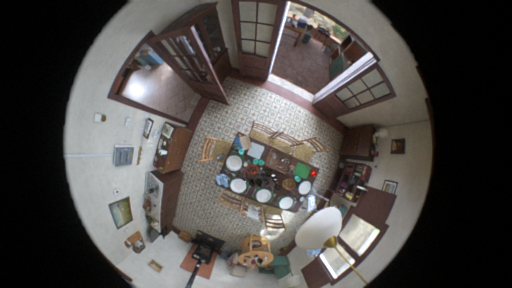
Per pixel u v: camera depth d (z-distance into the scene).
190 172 2.404
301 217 2.357
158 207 1.462
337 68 1.986
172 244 1.730
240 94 2.467
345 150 2.150
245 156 1.661
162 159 1.617
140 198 1.278
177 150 1.924
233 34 1.291
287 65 2.503
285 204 1.622
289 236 2.332
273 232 2.342
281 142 1.989
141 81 2.518
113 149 0.631
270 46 1.299
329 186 2.300
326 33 1.780
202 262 1.467
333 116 2.160
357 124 1.938
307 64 2.511
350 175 1.775
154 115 1.310
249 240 2.077
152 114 1.257
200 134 2.435
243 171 1.653
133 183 1.092
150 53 1.734
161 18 0.346
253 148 1.658
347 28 0.351
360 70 0.764
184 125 2.333
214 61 1.671
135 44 0.341
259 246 2.194
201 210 2.367
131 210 0.953
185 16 0.533
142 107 0.990
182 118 2.452
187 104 2.462
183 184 2.392
